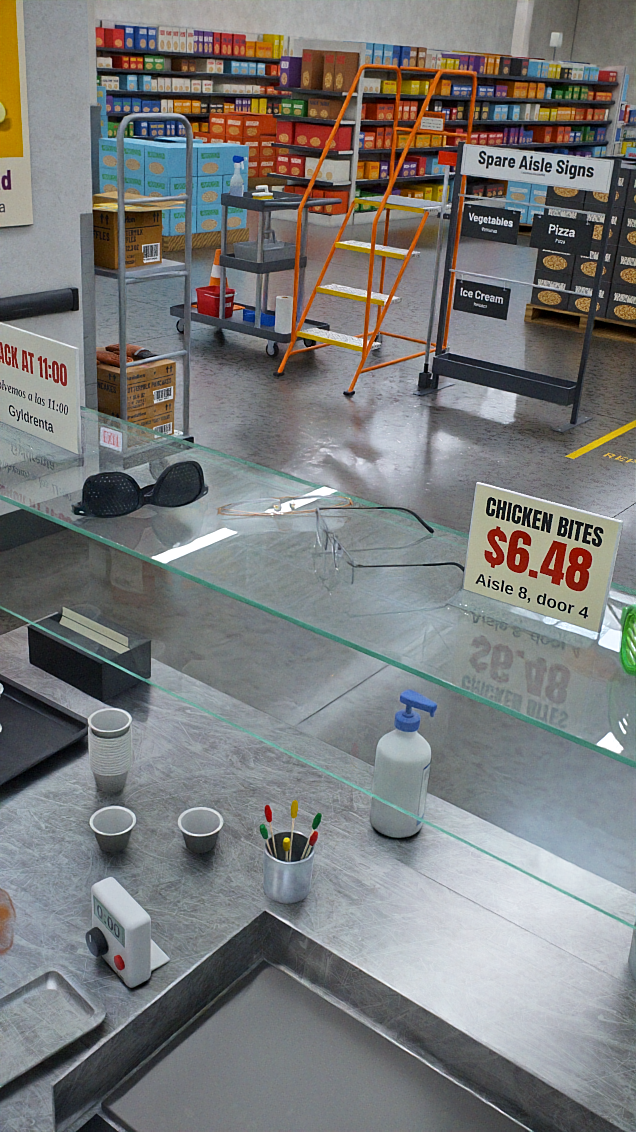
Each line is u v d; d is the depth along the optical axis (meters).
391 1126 0.894
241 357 7.081
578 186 5.744
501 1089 0.916
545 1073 1.071
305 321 7.420
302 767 1.584
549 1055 1.091
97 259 4.335
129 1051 0.925
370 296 6.296
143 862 1.312
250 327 7.097
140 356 4.637
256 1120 0.891
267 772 1.567
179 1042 0.956
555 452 5.707
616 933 1.316
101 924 1.146
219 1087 0.917
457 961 1.198
